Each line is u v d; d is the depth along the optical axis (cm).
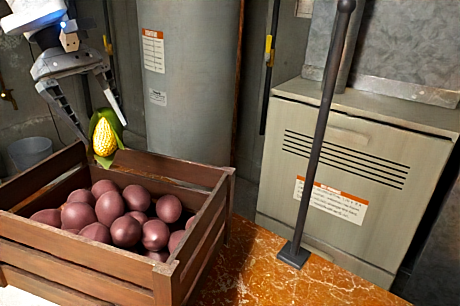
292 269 69.3
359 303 62.6
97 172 80.2
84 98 251.2
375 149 91.1
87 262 49.5
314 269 69.6
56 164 69.9
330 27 106.3
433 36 91.0
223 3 147.4
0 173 220.6
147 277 45.9
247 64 198.6
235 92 170.3
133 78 267.8
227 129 184.6
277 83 191.4
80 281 52.7
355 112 92.1
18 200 62.3
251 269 68.8
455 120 86.6
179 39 149.5
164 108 168.7
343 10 46.8
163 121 172.8
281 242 76.3
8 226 52.6
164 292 44.6
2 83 202.6
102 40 253.1
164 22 147.5
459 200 91.9
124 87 279.5
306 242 118.7
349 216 104.0
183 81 159.1
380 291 65.3
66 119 49.7
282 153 110.3
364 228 102.5
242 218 83.4
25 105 220.2
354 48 104.3
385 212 96.3
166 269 43.6
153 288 45.0
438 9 88.2
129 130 299.0
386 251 100.9
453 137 80.2
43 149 229.2
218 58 158.5
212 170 67.9
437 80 94.3
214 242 68.3
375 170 93.4
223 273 67.5
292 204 115.9
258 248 74.3
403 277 110.3
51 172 69.0
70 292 56.1
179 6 142.7
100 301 54.8
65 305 58.4
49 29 48.6
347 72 100.0
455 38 88.3
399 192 91.7
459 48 88.6
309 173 60.9
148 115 180.6
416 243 120.1
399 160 88.4
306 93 101.9
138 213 65.8
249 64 197.8
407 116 87.7
